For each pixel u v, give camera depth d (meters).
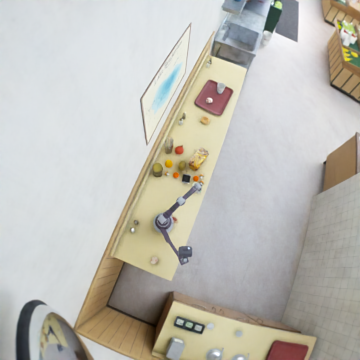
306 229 2.964
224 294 2.619
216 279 2.680
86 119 0.780
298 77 3.978
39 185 0.636
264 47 4.197
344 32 3.476
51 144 0.631
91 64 0.662
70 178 0.820
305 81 3.962
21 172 0.533
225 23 3.036
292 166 3.285
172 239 1.932
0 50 0.323
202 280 2.667
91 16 0.540
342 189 2.431
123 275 2.621
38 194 0.644
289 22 4.712
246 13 3.221
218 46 3.699
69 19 0.467
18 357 0.199
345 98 3.950
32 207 0.630
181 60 1.714
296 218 3.012
